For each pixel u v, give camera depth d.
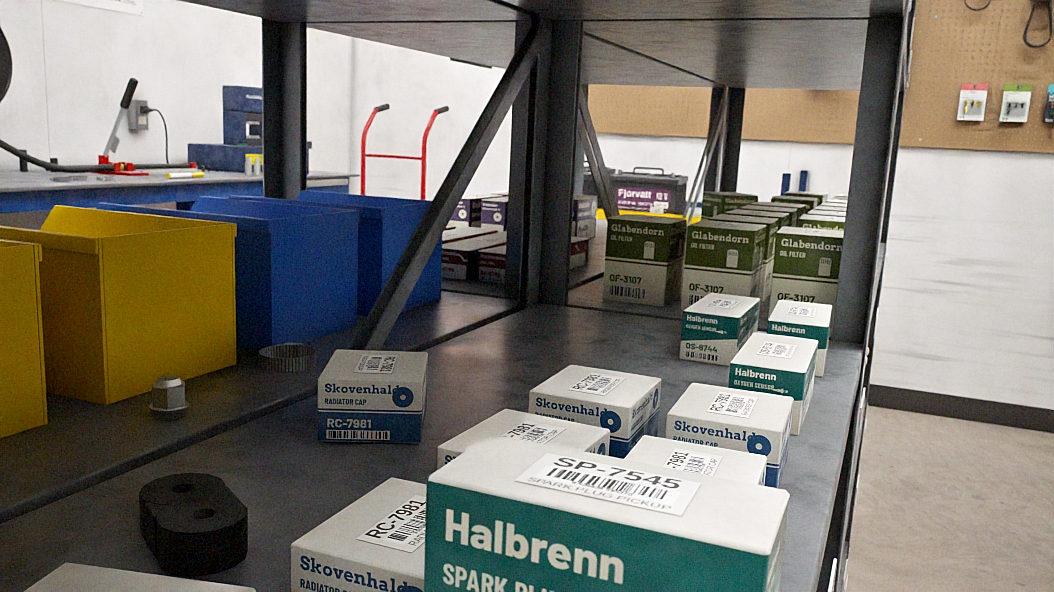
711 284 1.102
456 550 0.259
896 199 3.648
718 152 2.157
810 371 0.695
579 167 2.342
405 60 4.456
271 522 0.470
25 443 0.566
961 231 3.570
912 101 3.553
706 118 3.889
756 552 0.223
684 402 0.568
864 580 2.261
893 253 3.685
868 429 3.490
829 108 3.681
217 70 3.703
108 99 3.217
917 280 3.664
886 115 0.930
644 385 0.603
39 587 0.320
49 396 0.662
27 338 0.581
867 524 2.601
